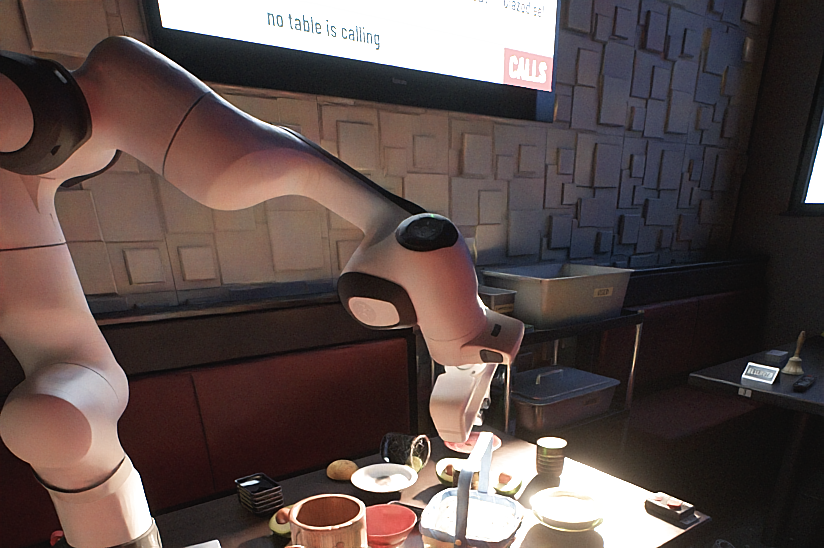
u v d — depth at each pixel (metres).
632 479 2.639
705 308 2.992
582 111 2.394
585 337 2.583
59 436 0.674
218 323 1.632
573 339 2.838
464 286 0.695
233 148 0.635
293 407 1.825
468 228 2.244
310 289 1.922
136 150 0.634
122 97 0.598
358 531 0.919
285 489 1.343
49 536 1.520
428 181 2.057
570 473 1.435
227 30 1.445
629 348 2.687
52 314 0.691
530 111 2.102
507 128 2.191
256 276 1.798
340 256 1.938
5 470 1.402
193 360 1.623
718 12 2.695
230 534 1.161
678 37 2.596
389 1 1.664
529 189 2.357
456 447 1.528
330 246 1.922
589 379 2.417
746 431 3.039
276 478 1.939
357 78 1.682
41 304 0.679
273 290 1.843
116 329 1.480
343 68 1.649
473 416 0.845
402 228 0.669
